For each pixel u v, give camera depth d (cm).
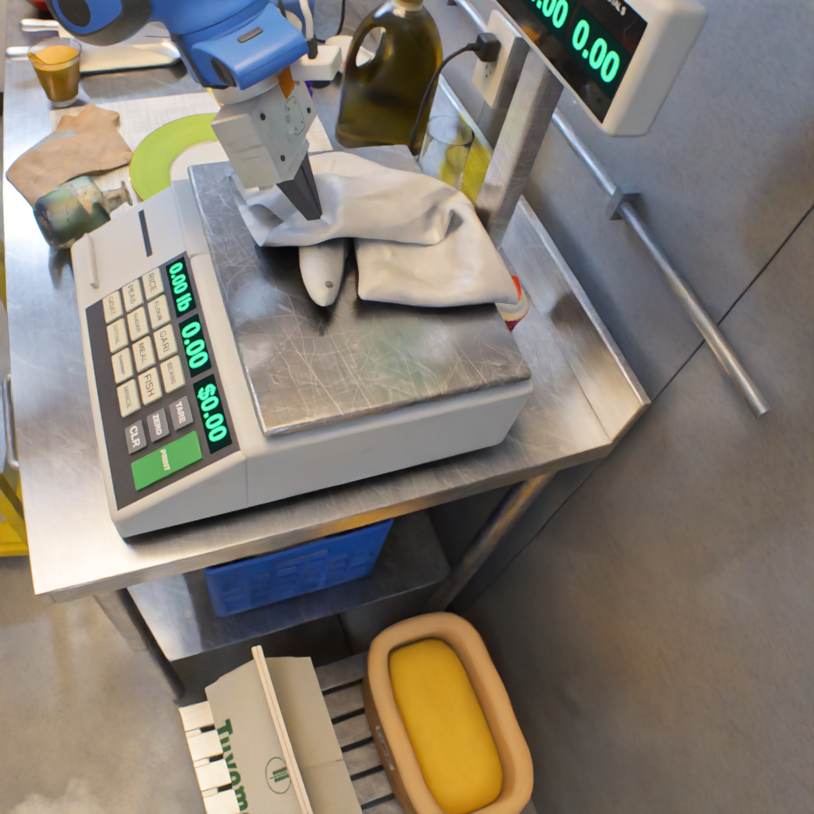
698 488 77.7
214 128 54.7
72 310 81.4
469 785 108.9
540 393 88.4
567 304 88.8
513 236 97.4
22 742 129.3
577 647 111.8
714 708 81.3
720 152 63.7
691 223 69.9
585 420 87.5
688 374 75.6
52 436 72.3
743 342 66.9
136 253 75.0
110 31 49.8
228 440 62.3
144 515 63.9
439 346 68.7
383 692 108.3
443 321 70.6
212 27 49.1
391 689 109.8
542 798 137.4
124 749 133.3
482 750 112.5
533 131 63.1
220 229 71.6
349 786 88.2
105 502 69.8
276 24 49.6
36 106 100.4
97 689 138.5
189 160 97.9
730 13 57.6
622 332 85.1
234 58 48.3
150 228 75.9
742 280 65.2
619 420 83.7
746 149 60.7
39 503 68.1
